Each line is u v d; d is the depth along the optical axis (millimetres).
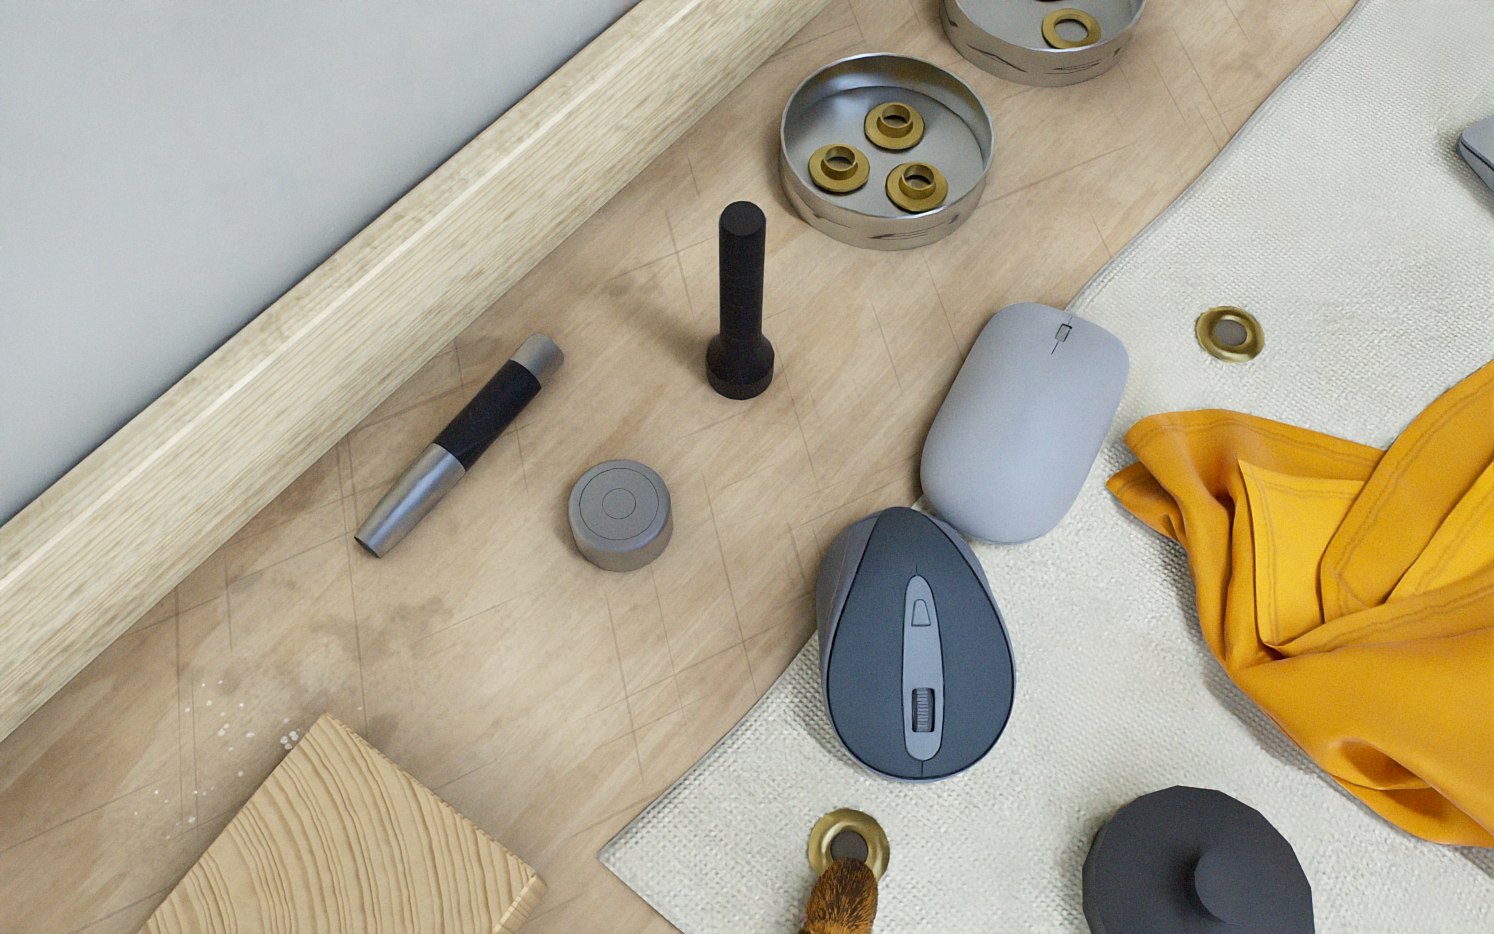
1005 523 449
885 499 474
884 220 508
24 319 360
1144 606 452
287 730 435
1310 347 502
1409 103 560
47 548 393
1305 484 465
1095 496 472
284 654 448
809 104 556
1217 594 439
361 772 398
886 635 408
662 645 448
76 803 424
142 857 416
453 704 439
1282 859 388
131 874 413
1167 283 516
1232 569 442
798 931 396
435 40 425
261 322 430
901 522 436
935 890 408
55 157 335
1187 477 451
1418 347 501
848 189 535
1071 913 404
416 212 451
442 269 471
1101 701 436
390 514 456
